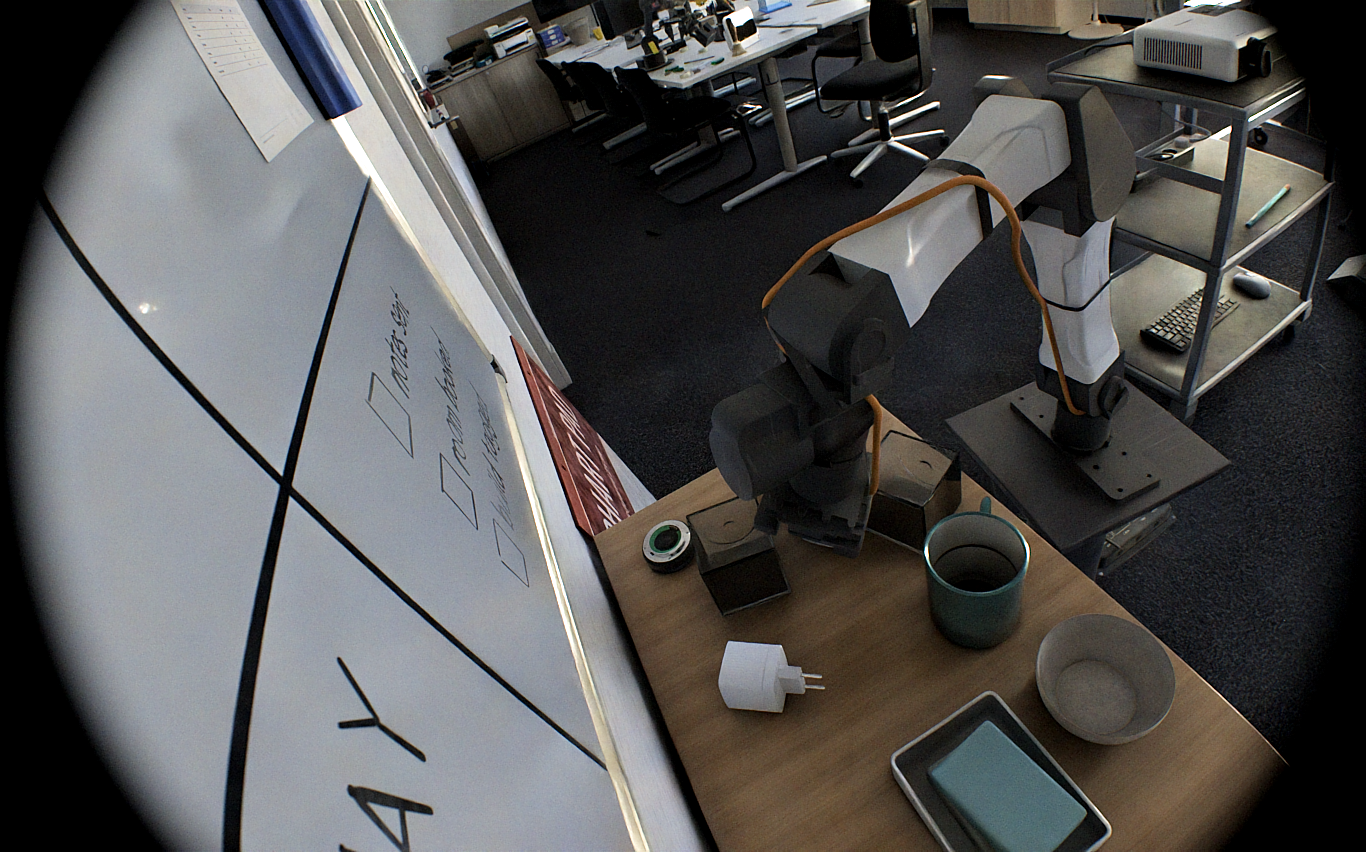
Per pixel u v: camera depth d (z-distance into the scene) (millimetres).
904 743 469
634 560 699
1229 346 1377
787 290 407
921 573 577
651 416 2177
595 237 3667
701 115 3335
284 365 196
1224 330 1419
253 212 228
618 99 3919
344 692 139
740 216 3232
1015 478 697
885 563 597
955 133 3215
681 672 578
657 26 4857
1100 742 392
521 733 228
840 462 451
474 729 194
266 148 275
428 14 5653
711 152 4199
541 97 6039
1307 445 1278
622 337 2664
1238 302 1455
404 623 188
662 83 3083
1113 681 444
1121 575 1241
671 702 558
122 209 138
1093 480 648
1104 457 665
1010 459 718
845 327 368
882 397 1884
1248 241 1117
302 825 102
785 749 496
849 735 488
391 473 243
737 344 2347
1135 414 704
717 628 602
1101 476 649
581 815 237
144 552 100
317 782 113
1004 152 383
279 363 193
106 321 117
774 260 2754
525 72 5858
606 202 4092
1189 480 616
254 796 95
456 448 356
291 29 402
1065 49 3784
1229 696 987
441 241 917
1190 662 1062
